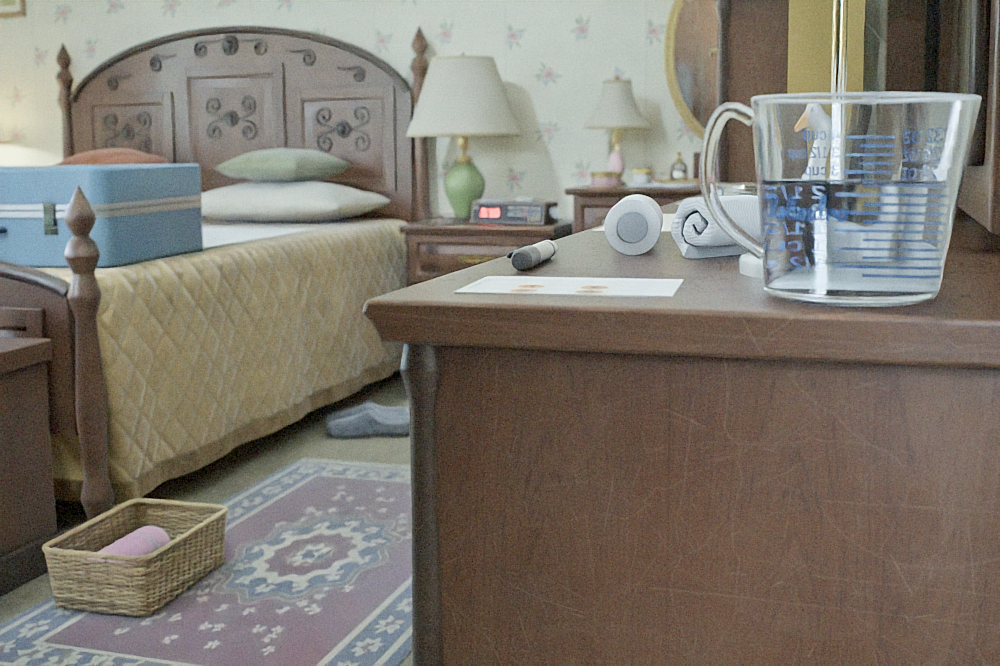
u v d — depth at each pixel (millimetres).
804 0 1775
